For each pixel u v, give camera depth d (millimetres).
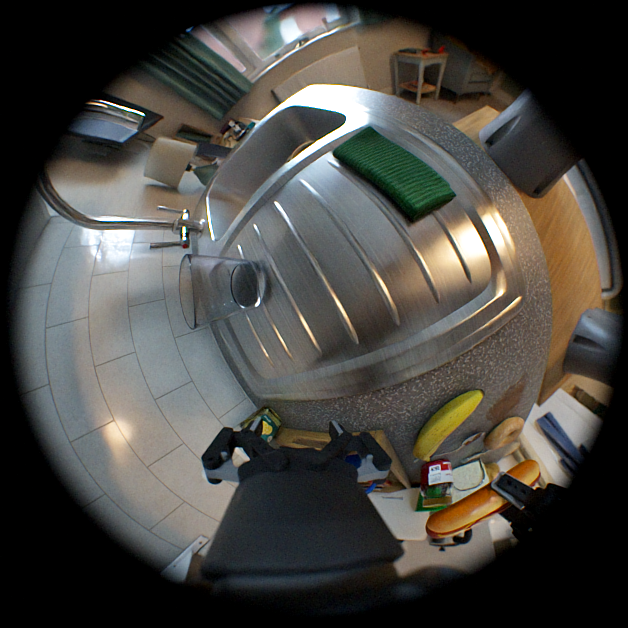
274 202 136
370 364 122
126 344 81
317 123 95
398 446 123
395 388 116
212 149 199
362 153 68
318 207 117
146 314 138
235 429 166
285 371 184
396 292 106
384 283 109
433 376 95
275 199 135
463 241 63
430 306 93
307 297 144
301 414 191
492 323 54
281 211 133
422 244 85
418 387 104
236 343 221
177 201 239
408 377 105
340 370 139
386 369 115
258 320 185
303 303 147
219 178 195
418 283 95
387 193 79
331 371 146
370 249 107
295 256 140
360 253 110
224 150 251
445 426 65
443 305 87
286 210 132
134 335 102
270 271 158
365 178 88
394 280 104
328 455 60
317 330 147
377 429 134
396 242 96
